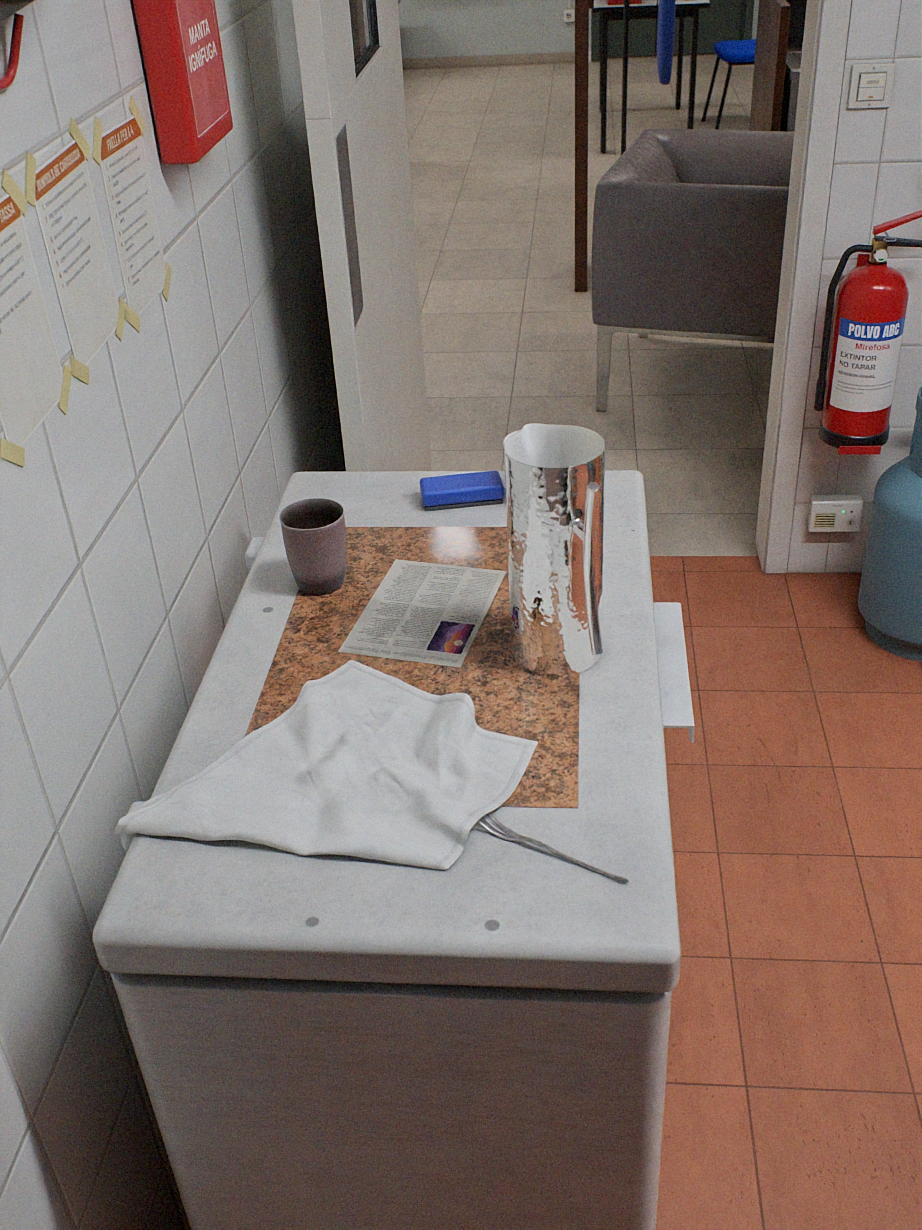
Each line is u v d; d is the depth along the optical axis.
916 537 2.578
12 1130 1.168
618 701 1.317
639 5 6.283
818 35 2.408
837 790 2.415
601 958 1.039
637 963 1.037
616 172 3.630
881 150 2.511
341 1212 1.291
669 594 3.031
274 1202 1.292
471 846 1.146
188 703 1.680
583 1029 1.091
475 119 7.627
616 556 1.566
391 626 1.456
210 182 1.764
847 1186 1.736
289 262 2.235
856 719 2.594
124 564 1.443
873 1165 1.760
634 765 1.229
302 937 1.066
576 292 4.896
